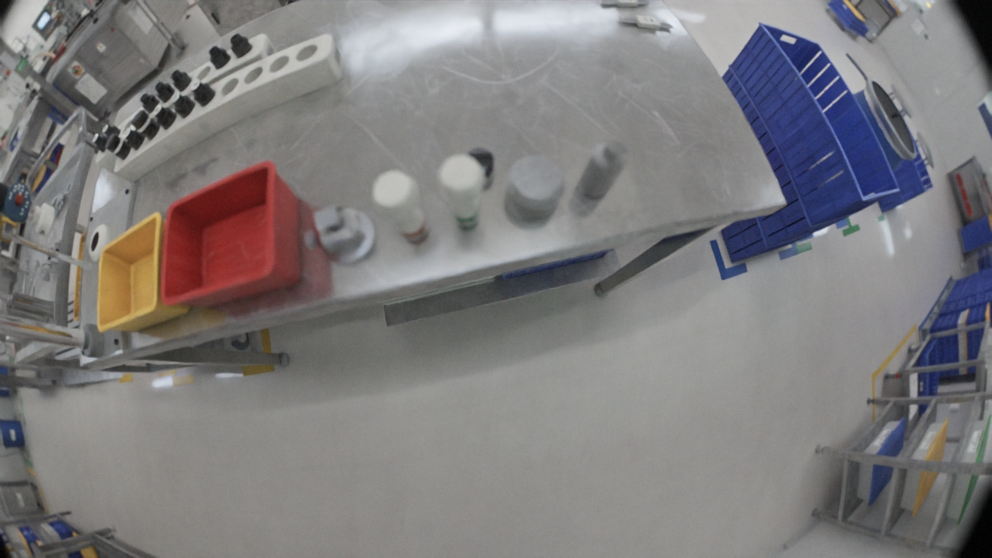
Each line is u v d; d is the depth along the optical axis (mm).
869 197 497
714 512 966
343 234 311
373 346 1120
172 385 1081
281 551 950
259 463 1029
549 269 966
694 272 1158
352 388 1092
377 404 1082
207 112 346
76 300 582
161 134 342
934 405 480
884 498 609
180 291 300
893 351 1041
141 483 966
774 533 910
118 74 1204
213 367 1101
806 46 657
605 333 1120
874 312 1099
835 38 1647
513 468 1036
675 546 945
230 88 366
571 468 1032
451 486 1025
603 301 1141
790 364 1074
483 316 1137
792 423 1020
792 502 936
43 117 763
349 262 342
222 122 378
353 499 1011
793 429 1014
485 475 1032
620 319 1129
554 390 1086
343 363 1109
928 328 976
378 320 1137
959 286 903
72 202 360
